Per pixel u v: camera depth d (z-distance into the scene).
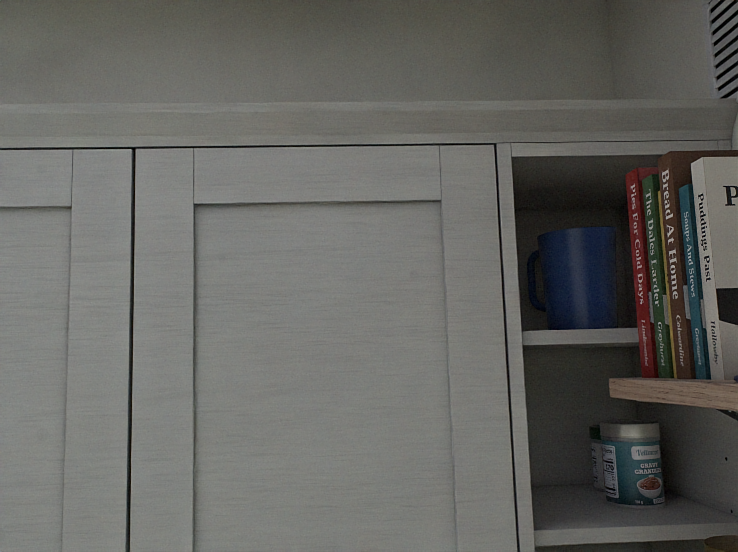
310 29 1.226
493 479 0.815
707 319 0.660
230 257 0.840
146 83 1.195
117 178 0.837
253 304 0.834
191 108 0.829
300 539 0.801
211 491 0.802
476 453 0.818
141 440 0.798
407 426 0.825
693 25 0.976
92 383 0.803
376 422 0.824
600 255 0.967
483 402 0.826
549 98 1.234
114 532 0.783
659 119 0.873
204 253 0.839
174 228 0.833
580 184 1.018
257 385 0.821
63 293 0.823
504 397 0.828
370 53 1.226
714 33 0.924
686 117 0.874
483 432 0.821
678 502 0.957
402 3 1.242
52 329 0.817
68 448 0.792
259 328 0.831
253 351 0.827
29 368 0.809
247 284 0.837
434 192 0.857
